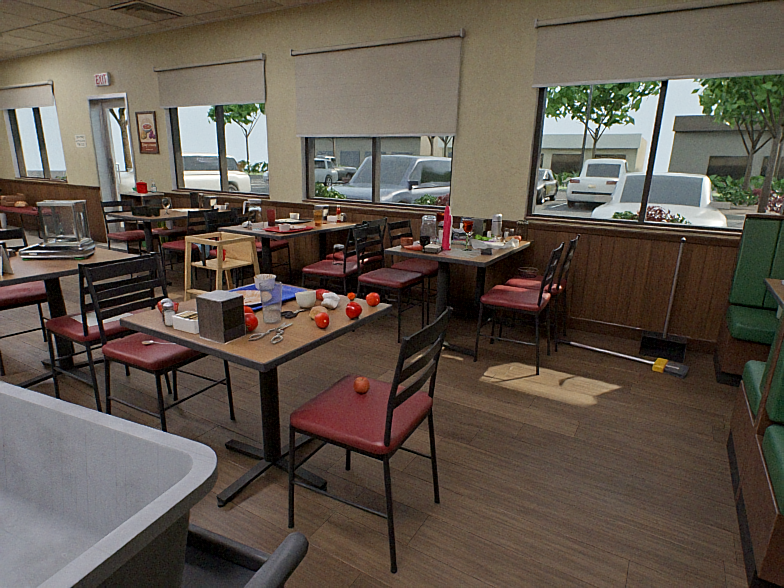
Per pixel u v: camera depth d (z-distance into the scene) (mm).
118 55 6343
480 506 1921
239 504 1896
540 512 1896
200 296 1568
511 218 4138
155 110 6212
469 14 3932
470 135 4157
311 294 1933
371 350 3494
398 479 2072
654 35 3307
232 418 2506
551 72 3690
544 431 2481
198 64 5540
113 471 621
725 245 3384
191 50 5639
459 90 4117
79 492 655
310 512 1863
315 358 3325
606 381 3086
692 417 2662
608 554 1698
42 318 3423
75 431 641
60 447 658
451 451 2285
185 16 5240
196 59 5630
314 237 5316
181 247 4770
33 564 616
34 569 609
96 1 4838
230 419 2515
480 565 1637
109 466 623
